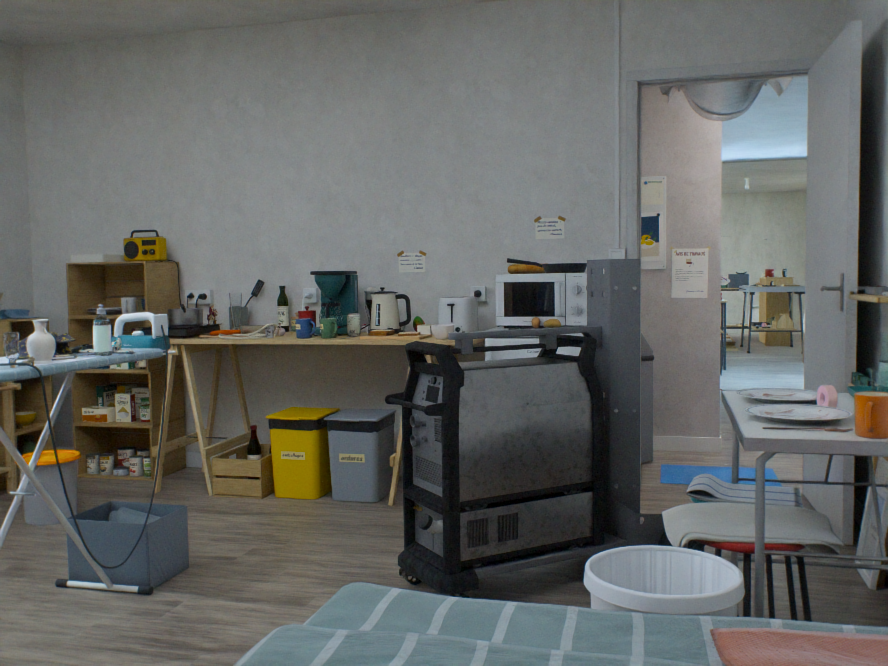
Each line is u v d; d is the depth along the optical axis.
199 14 4.556
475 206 4.515
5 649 2.562
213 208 4.893
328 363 4.784
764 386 8.222
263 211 4.817
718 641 1.403
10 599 2.968
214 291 4.928
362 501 4.182
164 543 3.108
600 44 4.299
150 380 4.666
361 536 3.632
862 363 3.670
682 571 2.041
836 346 3.495
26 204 5.177
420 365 2.905
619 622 1.537
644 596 1.753
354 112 4.644
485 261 4.522
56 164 5.130
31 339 2.528
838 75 3.460
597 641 1.459
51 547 3.546
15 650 2.554
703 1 4.164
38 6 4.384
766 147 9.713
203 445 4.350
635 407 3.131
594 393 2.994
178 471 4.929
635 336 3.113
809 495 4.034
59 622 2.760
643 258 5.252
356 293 4.526
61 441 5.258
